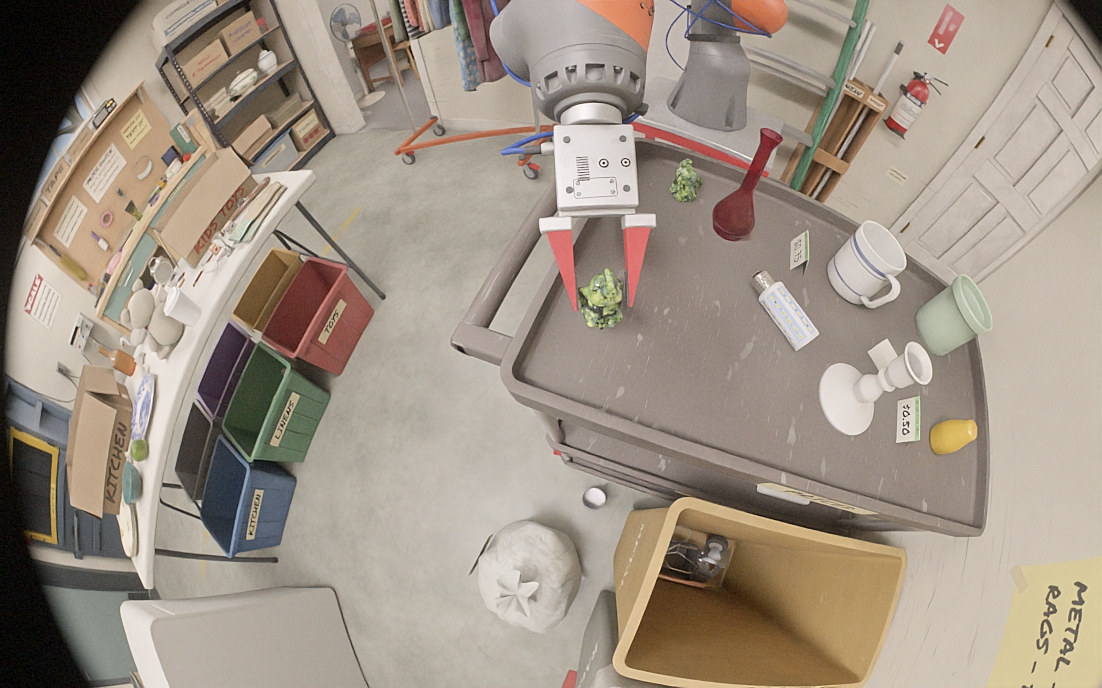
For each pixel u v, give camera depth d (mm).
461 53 938
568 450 654
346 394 1206
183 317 440
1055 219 165
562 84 197
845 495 284
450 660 890
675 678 351
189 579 730
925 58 528
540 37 181
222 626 345
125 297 554
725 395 345
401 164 1723
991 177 742
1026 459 230
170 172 644
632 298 287
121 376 732
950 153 826
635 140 449
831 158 1161
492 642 933
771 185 437
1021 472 234
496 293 350
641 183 449
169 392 423
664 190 446
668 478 670
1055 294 193
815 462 323
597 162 238
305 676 535
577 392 339
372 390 1219
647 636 487
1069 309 164
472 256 1452
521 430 1200
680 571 984
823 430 336
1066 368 172
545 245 1483
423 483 1113
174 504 866
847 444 331
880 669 329
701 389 346
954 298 308
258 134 1216
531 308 337
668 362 354
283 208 651
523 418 1215
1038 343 236
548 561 798
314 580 925
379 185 1653
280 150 1509
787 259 415
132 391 397
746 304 384
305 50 1048
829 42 741
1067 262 157
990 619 181
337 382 1221
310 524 1006
